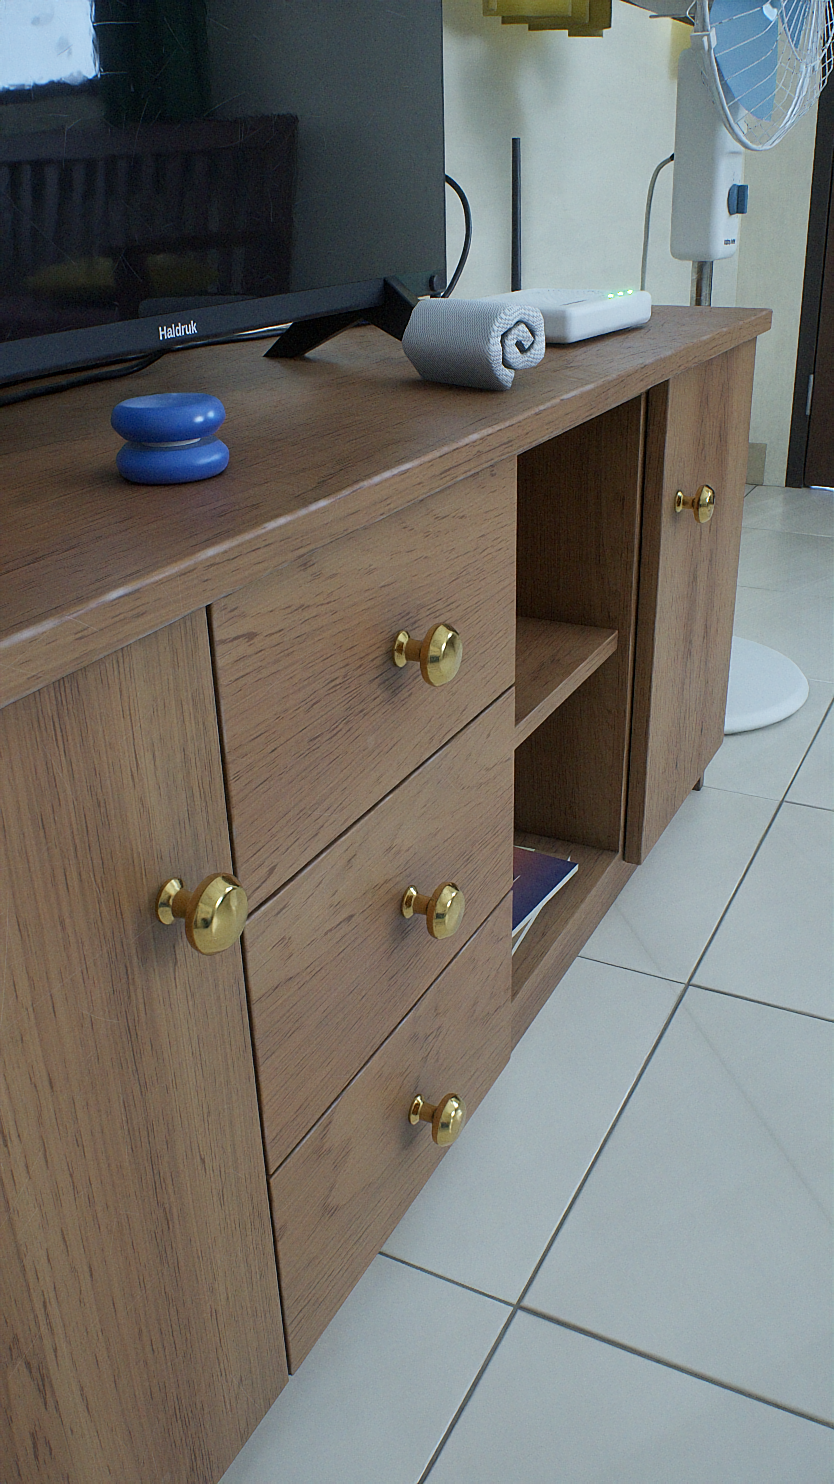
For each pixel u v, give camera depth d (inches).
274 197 30.28
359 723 24.64
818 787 58.20
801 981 44.34
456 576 27.53
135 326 26.70
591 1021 42.68
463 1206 35.10
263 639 20.99
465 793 30.24
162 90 25.99
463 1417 28.91
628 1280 32.47
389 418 28.02
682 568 45.05
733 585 53.33
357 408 29.38
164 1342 22.09
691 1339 30.68
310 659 22.50
